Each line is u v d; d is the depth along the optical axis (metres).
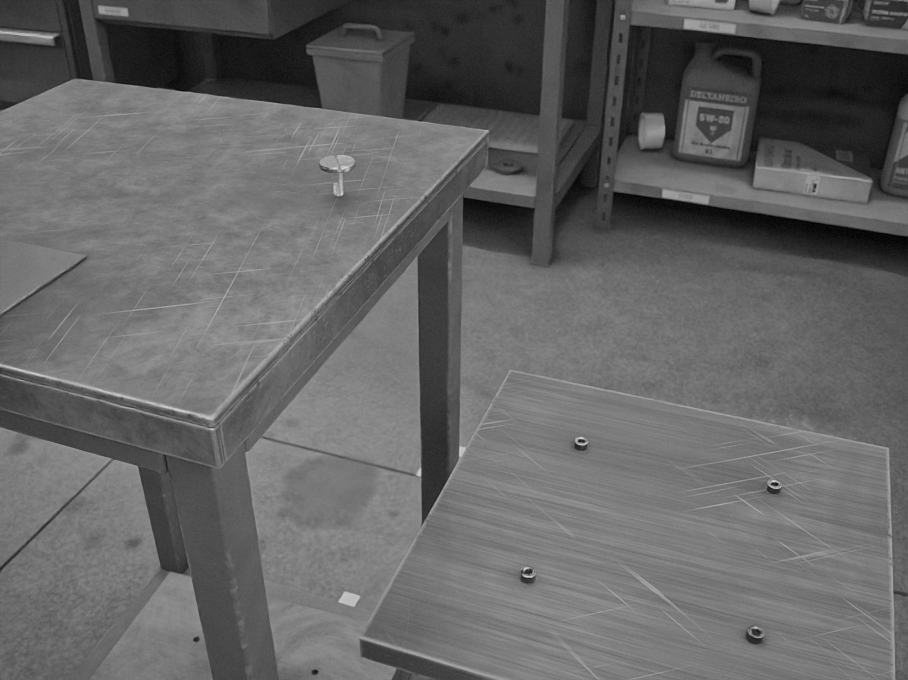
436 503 0.654
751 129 2.369
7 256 0.556
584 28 2.522
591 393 0.764
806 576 0.597
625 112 2.601
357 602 1.374
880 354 1.940
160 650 1.005
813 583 0.592
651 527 0.634
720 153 2.408
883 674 0.532
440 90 2.758
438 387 0.836
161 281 0.535
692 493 0.663
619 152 2.501
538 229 2.211
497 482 0.672
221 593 0.520
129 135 0.732
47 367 0.461
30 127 0.748
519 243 2.355
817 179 2.249
